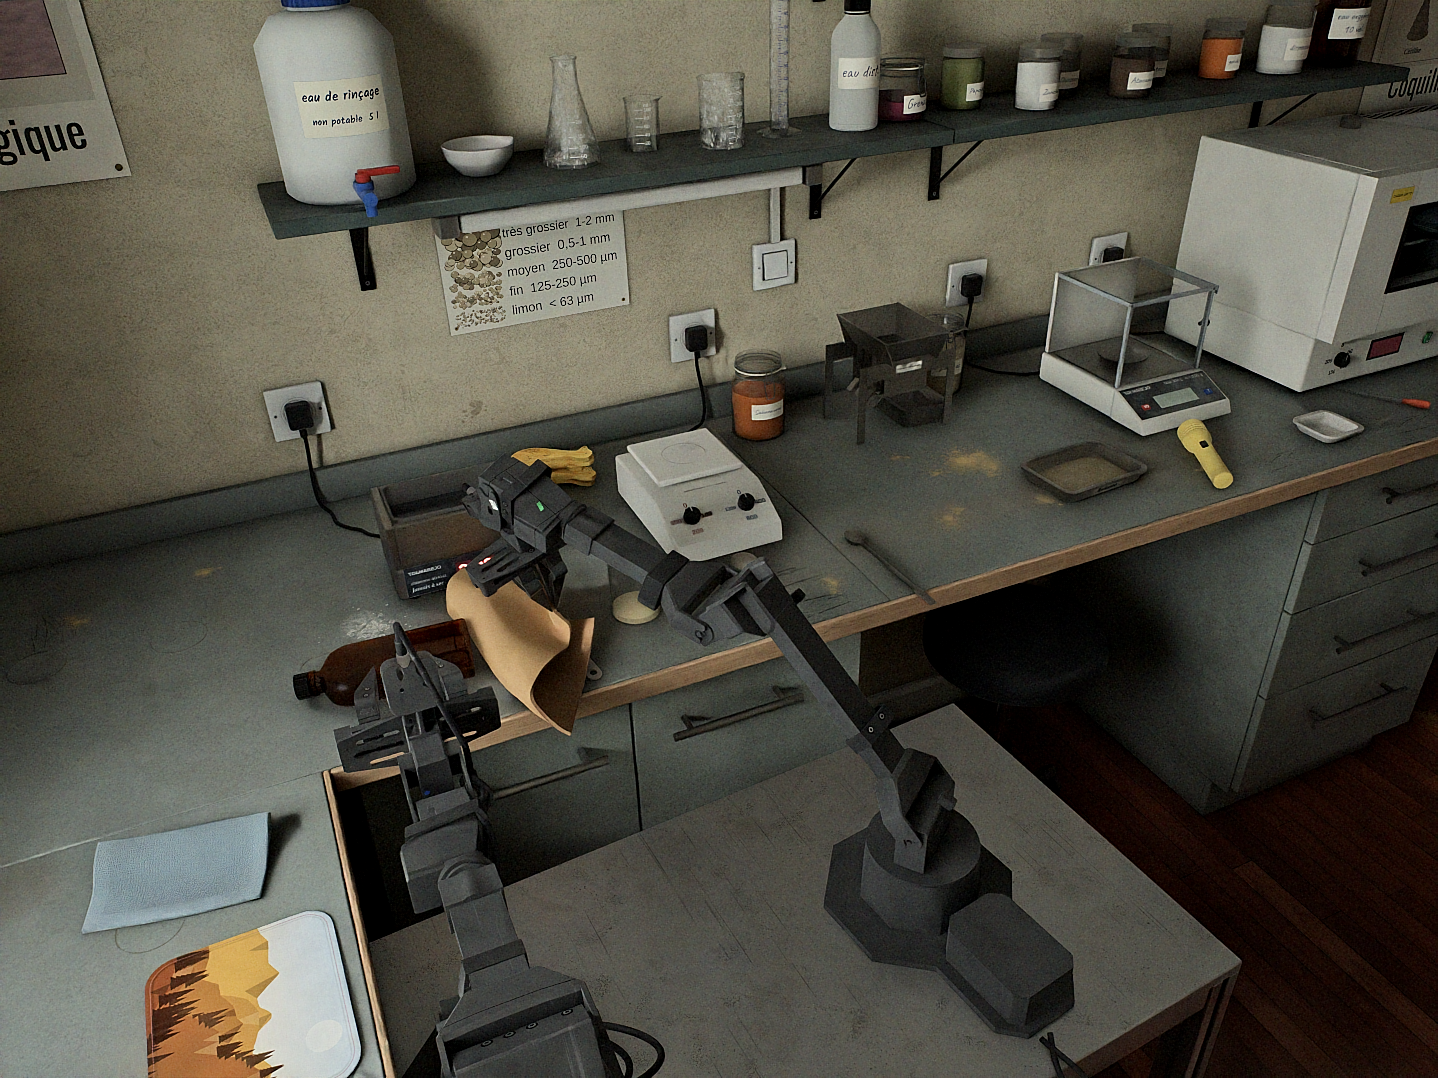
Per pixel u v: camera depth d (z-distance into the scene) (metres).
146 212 1.487
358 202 1.416
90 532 1.640
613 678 1.373
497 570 1.301
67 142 1.411
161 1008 0.988
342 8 1.350
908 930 1.189
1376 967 2.022
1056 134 2.040
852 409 2.016
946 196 2.004
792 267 1.932
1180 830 2.315
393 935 1.214
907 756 1.171
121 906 1.085
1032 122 1.743
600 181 1.499
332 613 1.510
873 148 1.648
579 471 1.793
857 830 1.326
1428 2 2.261
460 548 1.514
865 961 1.169
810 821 1.340
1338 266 1.860
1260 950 2.060
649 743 1.488
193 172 1.488
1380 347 2.024
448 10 1.524
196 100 1.450
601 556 1.207
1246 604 2.093
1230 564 2.106
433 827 0.916
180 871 1.117
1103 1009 1.113
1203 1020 1.180
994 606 2.061
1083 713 2.636
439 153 1.607
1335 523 1.923
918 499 1.730
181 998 0.996
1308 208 1.885
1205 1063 1.246
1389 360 2.056
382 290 1.666
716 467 1.640
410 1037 1.108
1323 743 2.290
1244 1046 1.897
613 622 1.474
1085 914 1.212
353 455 1.770
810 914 1.223
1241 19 1.952
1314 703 2.194
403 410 1.769
